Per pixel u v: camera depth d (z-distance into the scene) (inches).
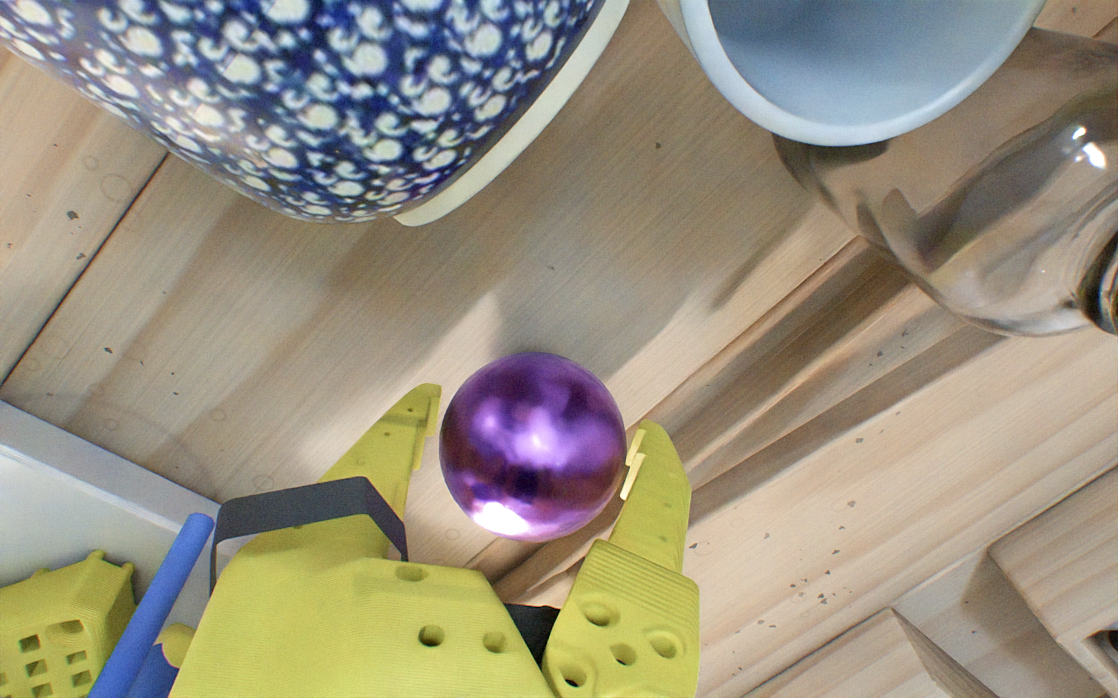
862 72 4.13
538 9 2.97
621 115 5.84
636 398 7.32
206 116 3.00
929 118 3.59
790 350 6.95
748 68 4.35
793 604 9.26
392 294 6.46
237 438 7.10
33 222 5.82
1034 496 8.67
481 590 3.82
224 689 3.36
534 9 2.96
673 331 6.95
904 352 7.35
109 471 6.80
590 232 6.34
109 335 6.40
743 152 6.10
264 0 2.60
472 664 3.41
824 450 7.20
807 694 9.50
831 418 7.38
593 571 4.12
